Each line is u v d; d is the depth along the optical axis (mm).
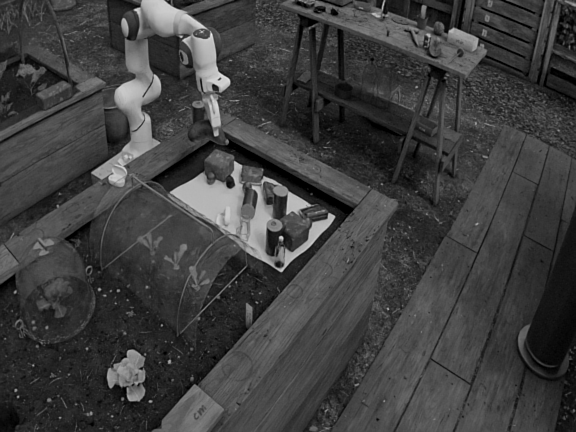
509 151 3829
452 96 4497
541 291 2640
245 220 1948
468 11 5230
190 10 4089
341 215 2023
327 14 3213
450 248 2867
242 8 4652
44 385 1322
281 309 1526
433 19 5665
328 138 3693
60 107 2784
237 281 1709
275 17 5724
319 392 1959
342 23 3100
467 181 3432
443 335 2369
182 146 2172
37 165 2789
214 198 2036
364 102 3455
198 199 2023
